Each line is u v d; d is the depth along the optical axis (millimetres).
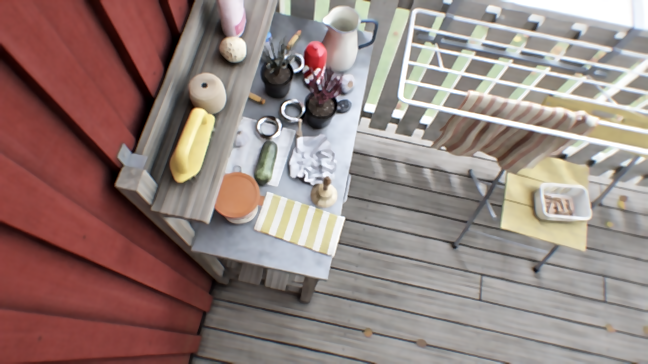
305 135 1457
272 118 1448
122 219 961
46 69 586
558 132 1364
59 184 707
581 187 1814
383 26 1658
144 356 1315
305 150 1408
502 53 1639
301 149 1414
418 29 1636
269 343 2013
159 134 941
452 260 2215
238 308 2059
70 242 734
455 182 2372
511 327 2117
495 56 1654
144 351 1234
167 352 1472
